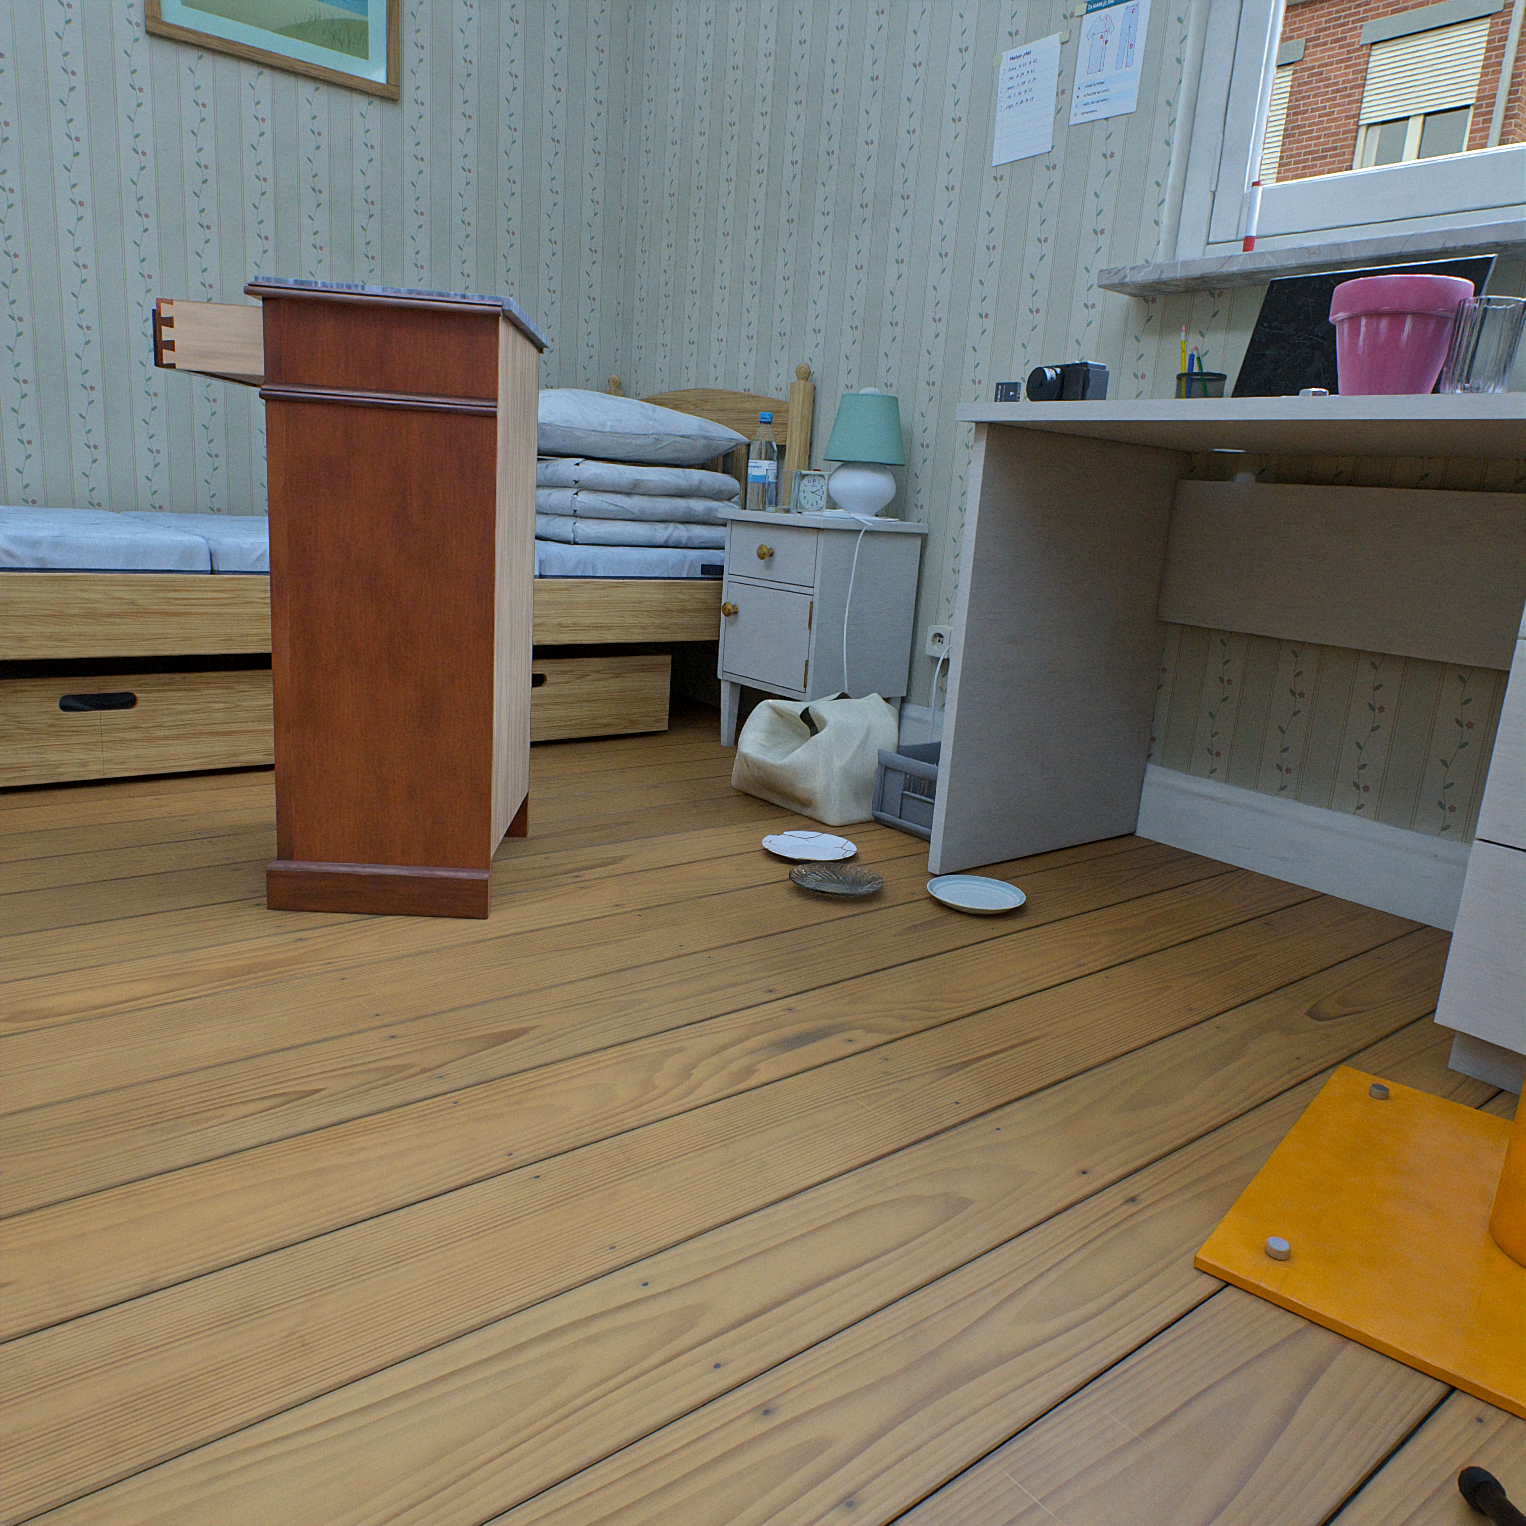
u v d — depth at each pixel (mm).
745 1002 1369
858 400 2453
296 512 1439
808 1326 841
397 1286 852
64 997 1259
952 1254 934
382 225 3005
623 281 3438
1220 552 1998
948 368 2499
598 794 2235
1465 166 1748
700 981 1418
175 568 2025
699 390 3112
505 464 1510
